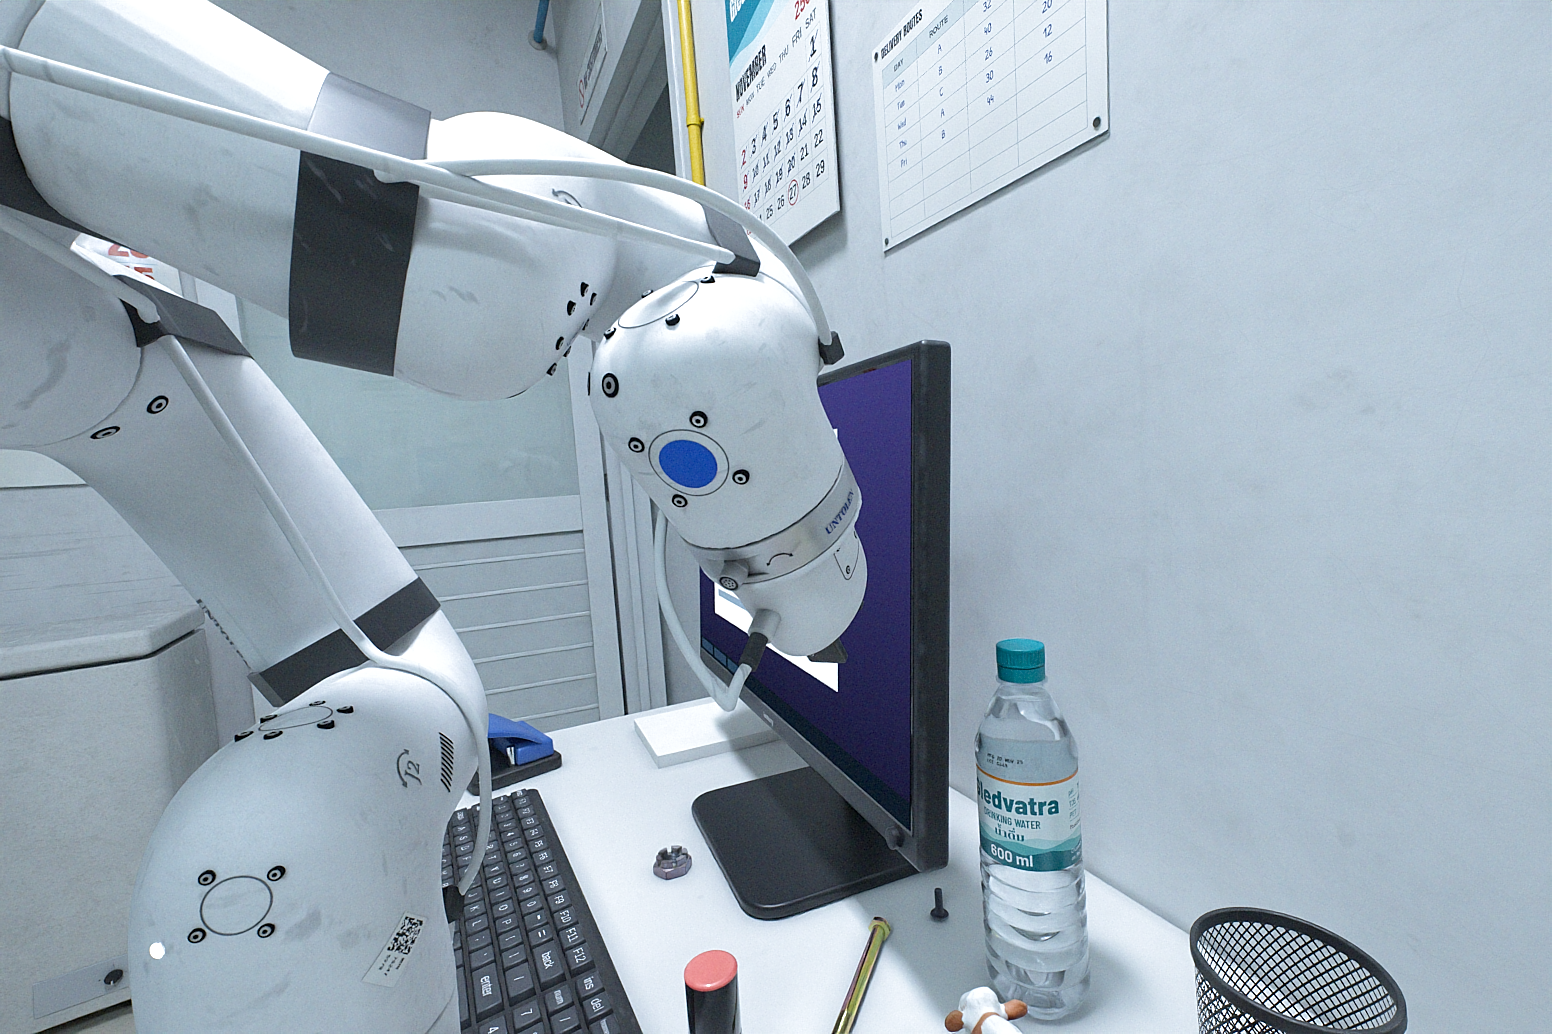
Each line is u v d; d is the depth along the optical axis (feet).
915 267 2.438
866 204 2.671
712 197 0.700
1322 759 1.422
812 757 1.887
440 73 7.275
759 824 2.261
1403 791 1.311
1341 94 1.297
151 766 5.225
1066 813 1.447
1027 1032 1.458
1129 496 1.754
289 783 0.730
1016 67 1.946
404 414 7.222
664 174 0.678
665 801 2.547
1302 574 1.417
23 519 6.107
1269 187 1.409
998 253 2.078
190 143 0.662
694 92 4.059
